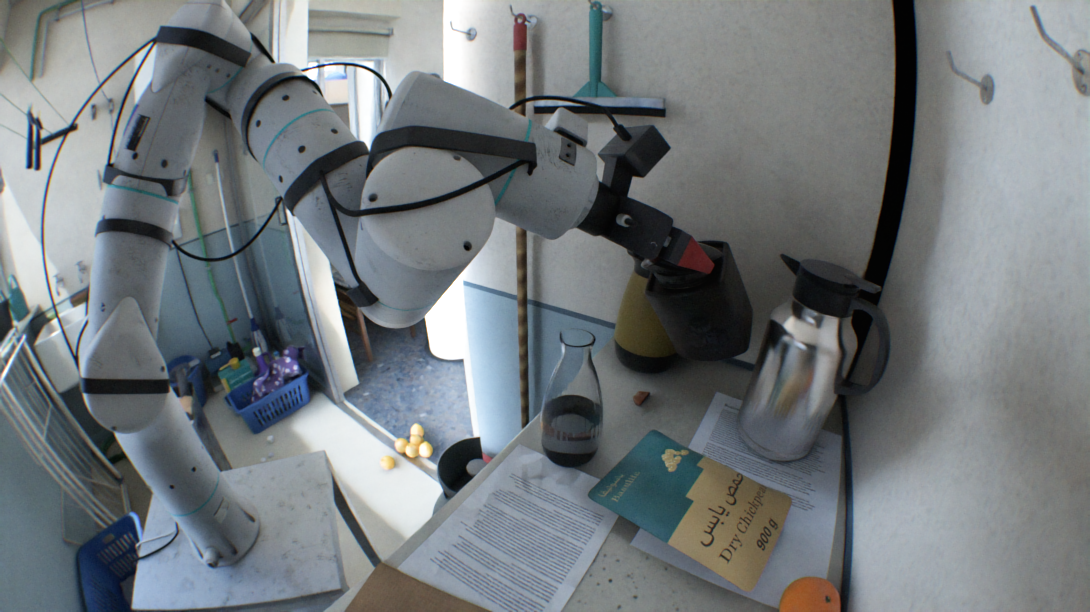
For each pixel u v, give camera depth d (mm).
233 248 1927
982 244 190
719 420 553
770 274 589
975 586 88
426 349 2392
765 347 456
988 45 119
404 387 2057
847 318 375
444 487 824
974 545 110
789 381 416
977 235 200
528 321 940
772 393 441
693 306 429
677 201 636
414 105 267
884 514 268
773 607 281
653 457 436
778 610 276
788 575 310
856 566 274
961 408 192
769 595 294
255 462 1454
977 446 152
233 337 1994
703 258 375
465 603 310
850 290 360
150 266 272
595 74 577
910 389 307
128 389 245
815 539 343
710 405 586
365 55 2533
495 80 729
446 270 265
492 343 1045
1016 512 82
